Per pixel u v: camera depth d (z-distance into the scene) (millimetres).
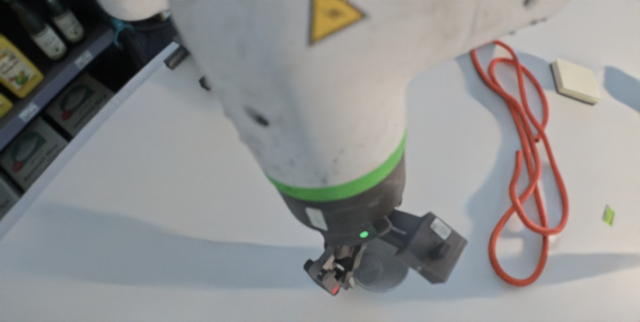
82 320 385
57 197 457
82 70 1360
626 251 464
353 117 142
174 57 559
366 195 194
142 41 1415
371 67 127
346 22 110
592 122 581
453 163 518
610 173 530
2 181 1051
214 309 408
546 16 157
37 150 1104
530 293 432
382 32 117
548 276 443
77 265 416
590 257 458
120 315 393
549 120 572
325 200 188
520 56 643
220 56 117
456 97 577
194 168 492
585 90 582
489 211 486
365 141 157
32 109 873
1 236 425
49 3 796
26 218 438
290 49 112
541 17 155
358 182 178
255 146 166
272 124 142
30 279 400
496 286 436
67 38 980
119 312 395
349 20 110
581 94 587
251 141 164
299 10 105
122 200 463
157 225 451
